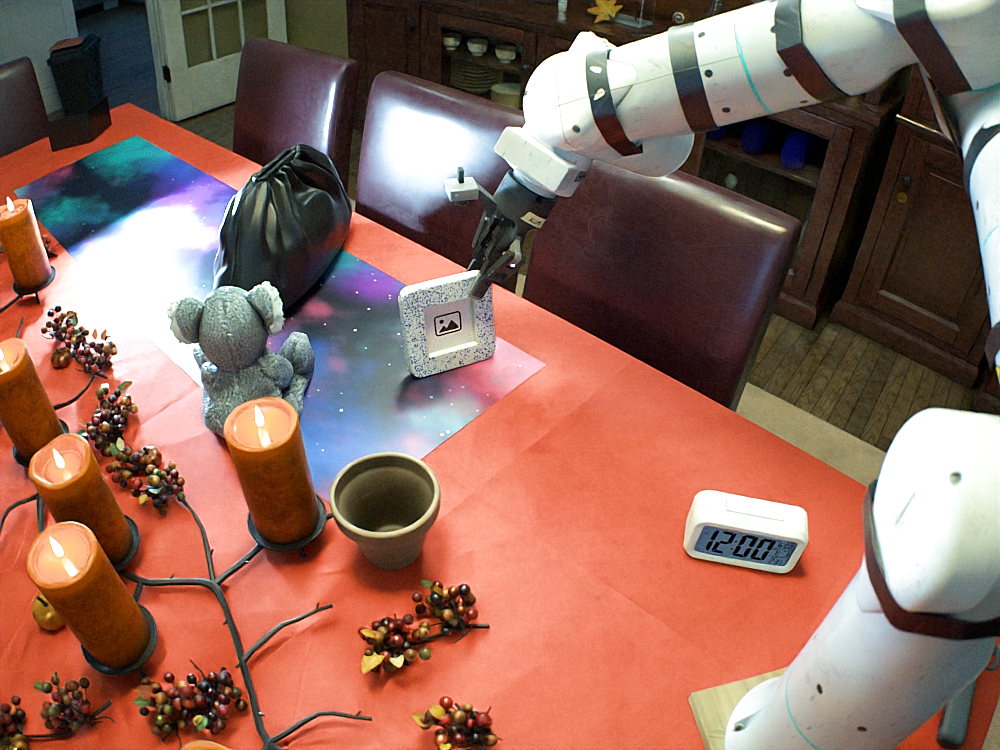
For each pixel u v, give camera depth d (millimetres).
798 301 2421
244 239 1001
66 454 667
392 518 814
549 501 861
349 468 758
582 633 729
